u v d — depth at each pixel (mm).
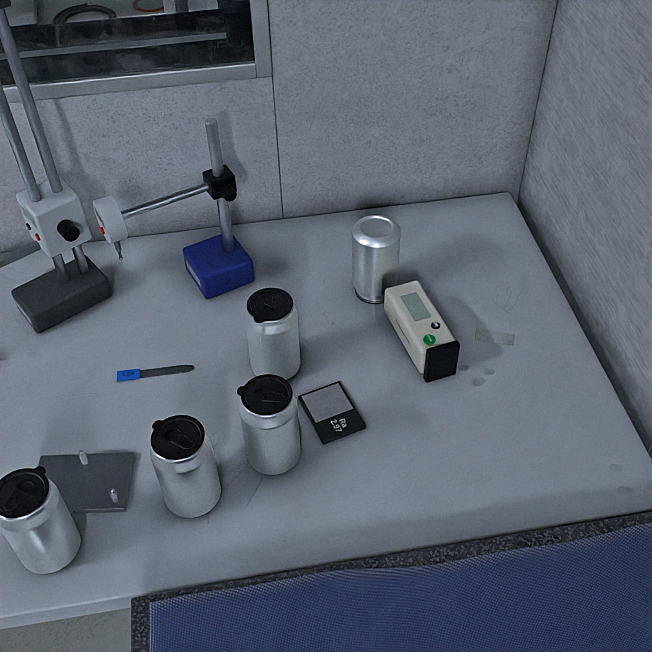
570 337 1095
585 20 1021
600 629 768
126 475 946
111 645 1447
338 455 970
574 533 839
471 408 1015
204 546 890
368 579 806
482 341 1093
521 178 1310
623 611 780
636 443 975
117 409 1023
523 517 908
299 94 1129
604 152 1017
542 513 911
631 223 973
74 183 1173
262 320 959
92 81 1060
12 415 1020
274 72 1098
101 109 1095
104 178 1175
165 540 896
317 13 1047
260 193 1243
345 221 1273
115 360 1080
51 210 1016
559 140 1148
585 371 1054
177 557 882
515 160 1280
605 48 979
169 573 869
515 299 1147
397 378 1051
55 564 855
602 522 847
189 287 1175
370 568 814
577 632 767
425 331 1039
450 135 1224
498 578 805
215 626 776
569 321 1116
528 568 812
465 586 800
